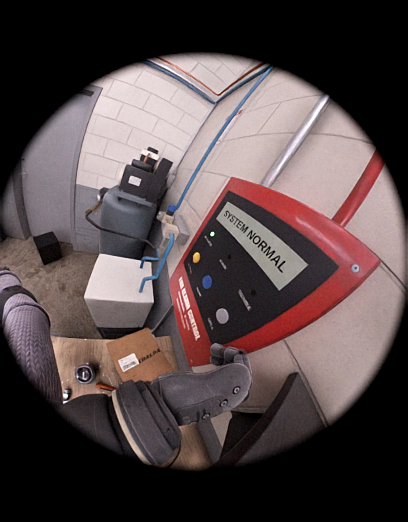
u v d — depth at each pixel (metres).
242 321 0.153
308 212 0.102
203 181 0.520
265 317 0.127
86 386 0.186
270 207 0.146
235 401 0.061
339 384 0.060
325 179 0.126
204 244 0.265
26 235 0.728
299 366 0.121
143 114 0.602
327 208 0.129
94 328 0.869
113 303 0.519
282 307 0.113
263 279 0.141
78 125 0.440
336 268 0.074
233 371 0.073
